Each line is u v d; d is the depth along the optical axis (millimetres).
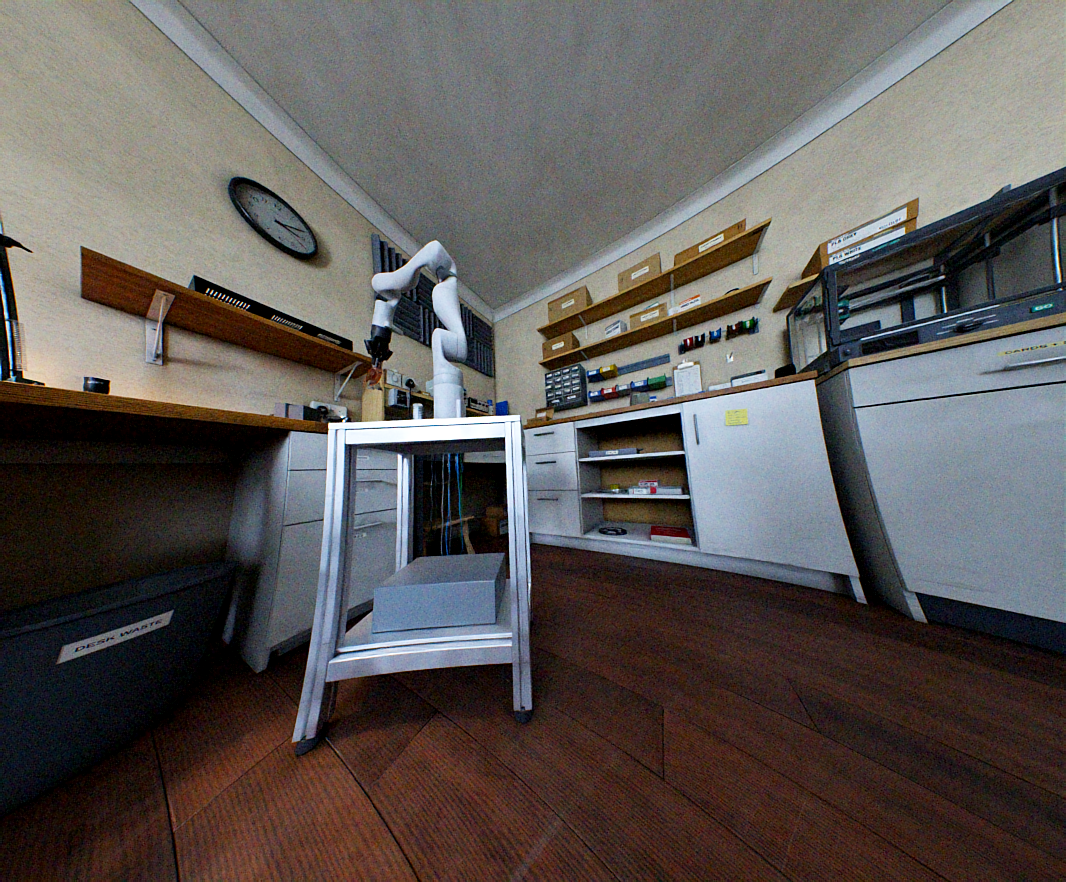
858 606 982
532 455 1932
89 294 964
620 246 2053
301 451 834
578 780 449
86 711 610
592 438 1928
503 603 695
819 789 469
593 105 1379
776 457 1107
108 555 960
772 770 481
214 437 907
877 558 1004
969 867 434
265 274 1302
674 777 457
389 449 775
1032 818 499
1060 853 471
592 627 811
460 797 440
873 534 995
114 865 475
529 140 1465
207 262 1178
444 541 1977
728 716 552
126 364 1010
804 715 573
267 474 910
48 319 948
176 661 679
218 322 1045
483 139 1456
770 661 695
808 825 432
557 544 1708
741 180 1710
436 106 1362
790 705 588
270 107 1414
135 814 525
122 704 634
